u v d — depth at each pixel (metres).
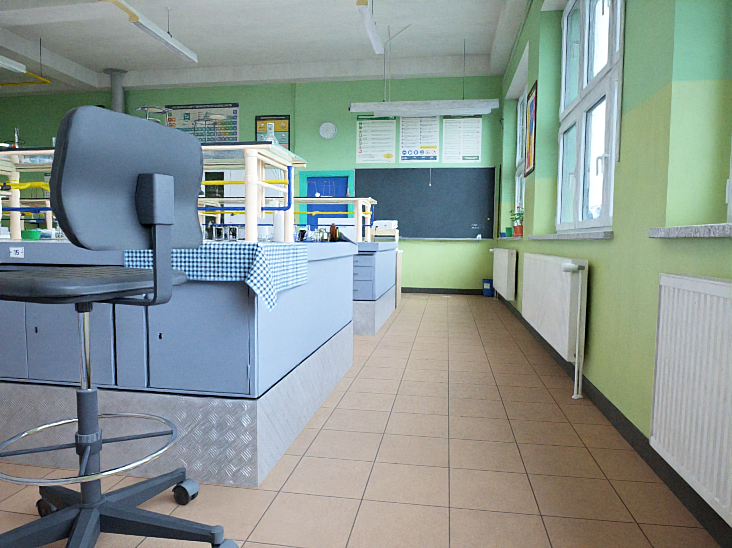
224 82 8.579
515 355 3.925
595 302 2.793
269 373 1.887
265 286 1.651
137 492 1.468
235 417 1.781
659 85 1.984
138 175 1.171
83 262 1.803
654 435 1.668
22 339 1.897
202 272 1.724
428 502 1.700
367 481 1.845
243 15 6.558
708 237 1.504
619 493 1.767
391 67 8.071
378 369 3.456
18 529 1.254
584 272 2.845
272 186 2.622
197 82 8.601
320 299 2.631
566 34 4.589
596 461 2.028
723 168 1.862
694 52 1.848
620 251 2.406
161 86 8.821
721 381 1.269
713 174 1.869
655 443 1.656
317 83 8.498
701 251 1.630
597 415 2.573
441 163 8.275
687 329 1.469
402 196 8.393
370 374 3.325
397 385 3.079
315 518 1.593
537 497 1.738
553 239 3.735
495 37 7.003
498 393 2.937
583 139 3.911
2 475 1.127
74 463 1.901
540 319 3.753
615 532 1.525
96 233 1.065
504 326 5.265
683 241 1.758
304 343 2.350
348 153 8.504
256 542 1.460
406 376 3.286
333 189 8.640
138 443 1.851
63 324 1.864
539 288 3.831
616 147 2.434
